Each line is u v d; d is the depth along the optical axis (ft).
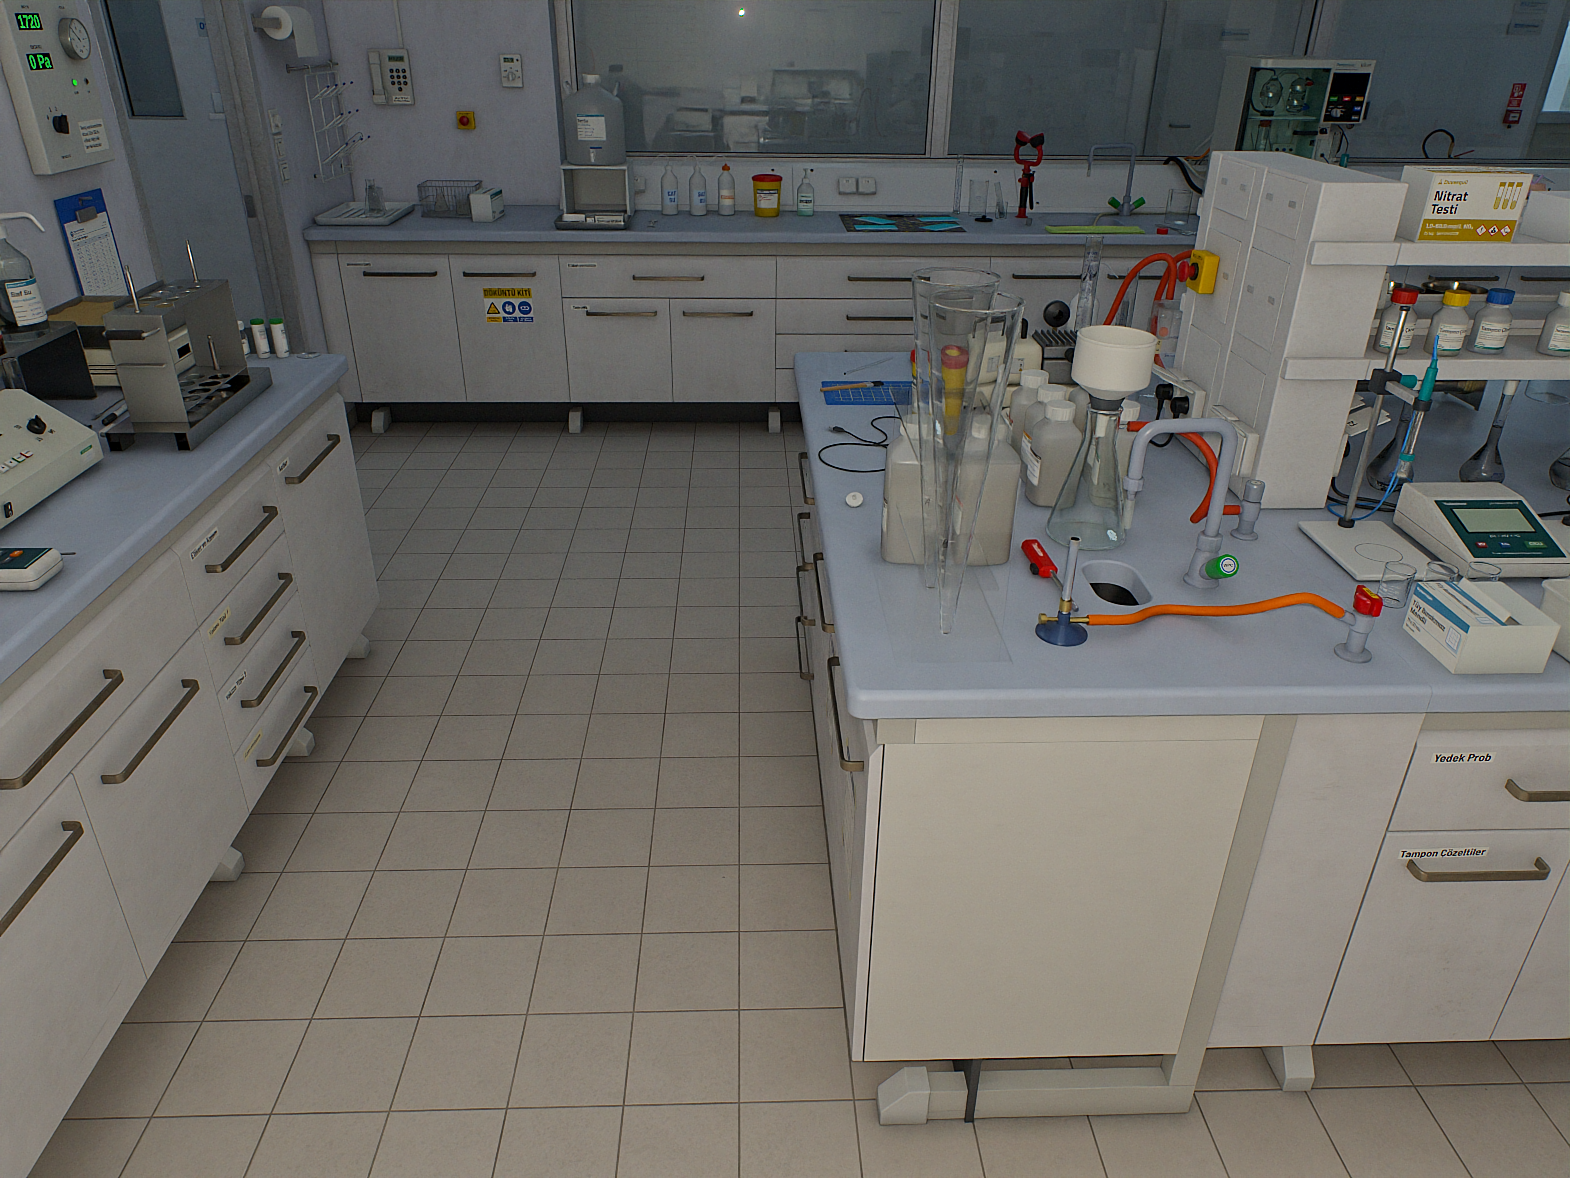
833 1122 6.108
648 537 12.921
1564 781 5.173
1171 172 16.685
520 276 14.766
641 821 8.369
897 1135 6.042
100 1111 6.116
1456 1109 6.228
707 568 12.214
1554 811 5.257
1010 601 5.426
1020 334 8.109
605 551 12.570
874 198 16.335
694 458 15.244
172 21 15.845
